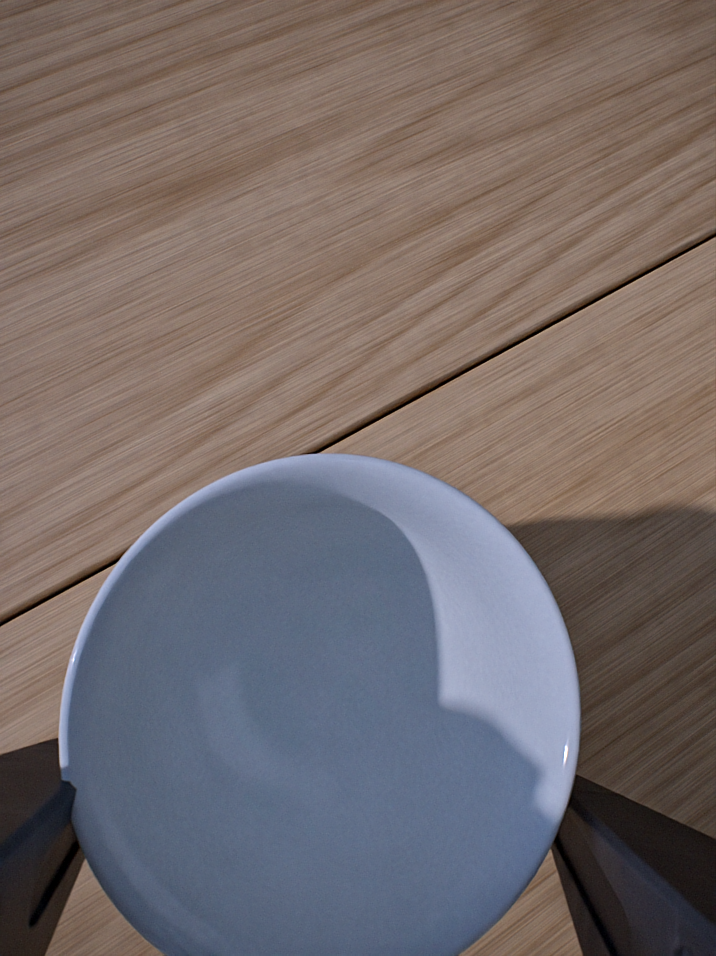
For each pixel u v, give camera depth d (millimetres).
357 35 157
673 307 156
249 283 142
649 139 164
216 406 137
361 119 153
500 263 152
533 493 143
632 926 70
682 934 62
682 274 158
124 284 138
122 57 147
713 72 170
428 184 153
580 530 143
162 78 148
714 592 145
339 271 146
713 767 138
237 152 147
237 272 142
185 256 141
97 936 117
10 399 131
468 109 158
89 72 145
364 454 139
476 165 155
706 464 150
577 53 165
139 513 131
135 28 149
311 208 147
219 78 150
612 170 160
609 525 144
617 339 153
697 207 162
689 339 155
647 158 162
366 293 146
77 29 147
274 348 140
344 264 146
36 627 124
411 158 153
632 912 71
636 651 140
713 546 147
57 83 144
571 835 89
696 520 148
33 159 140
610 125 163
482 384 146
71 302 136
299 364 141
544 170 158
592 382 150
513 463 144
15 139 140
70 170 141
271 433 137
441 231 151
